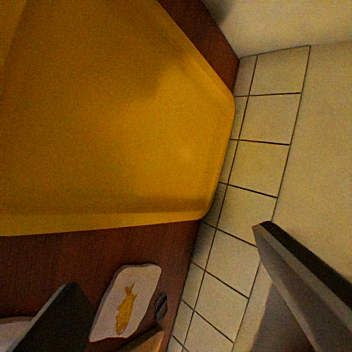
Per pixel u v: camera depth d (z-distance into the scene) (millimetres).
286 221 302
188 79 276
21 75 131
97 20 164
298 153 304
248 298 317
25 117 140
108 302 236
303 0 233
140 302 287
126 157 221
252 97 366
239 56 396
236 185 363
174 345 399
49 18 136
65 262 191
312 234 275
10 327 151
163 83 241
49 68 145
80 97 168
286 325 275
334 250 253
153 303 331
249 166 351
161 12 196
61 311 60
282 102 326
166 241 322
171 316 394
